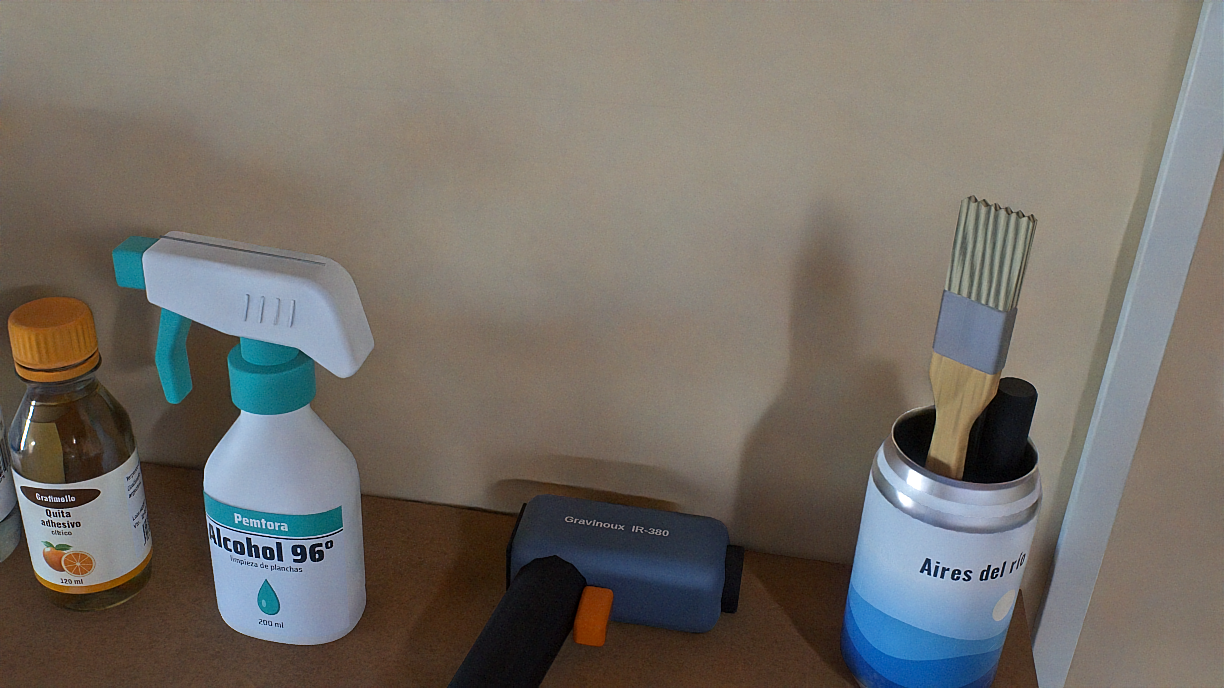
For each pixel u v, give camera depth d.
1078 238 0.517
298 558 0.512
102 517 0.527
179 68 0.548
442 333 0.589
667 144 0.528
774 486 0.599
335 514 0.508
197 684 0.515
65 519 0.520
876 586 0.496
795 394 0.574
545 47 0.517
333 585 0.523
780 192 0.529
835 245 0.537
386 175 0.556
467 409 0.607
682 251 0.549
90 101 0.562
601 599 0.535
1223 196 0.499
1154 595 0.592
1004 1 0.479
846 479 0.590
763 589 0.588
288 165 0.561
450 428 0.614
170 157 0.569
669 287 0.559
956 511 0.463
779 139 0.519
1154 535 0.577
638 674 0.534
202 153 0.566
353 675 0.524
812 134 0.515
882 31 0.491
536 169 0.543
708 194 0.535
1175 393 0.542
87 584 0.538
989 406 0.474
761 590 0.587
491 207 0.555
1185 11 0.469
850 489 0.593
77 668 0.518
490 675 0.484
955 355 0.452
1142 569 0.587
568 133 0.532
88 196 0.586
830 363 0.563
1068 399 0.552
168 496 0.626
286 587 0.519
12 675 0.512
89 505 0.521
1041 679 0.612
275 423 0.494
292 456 0.498
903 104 0.504
